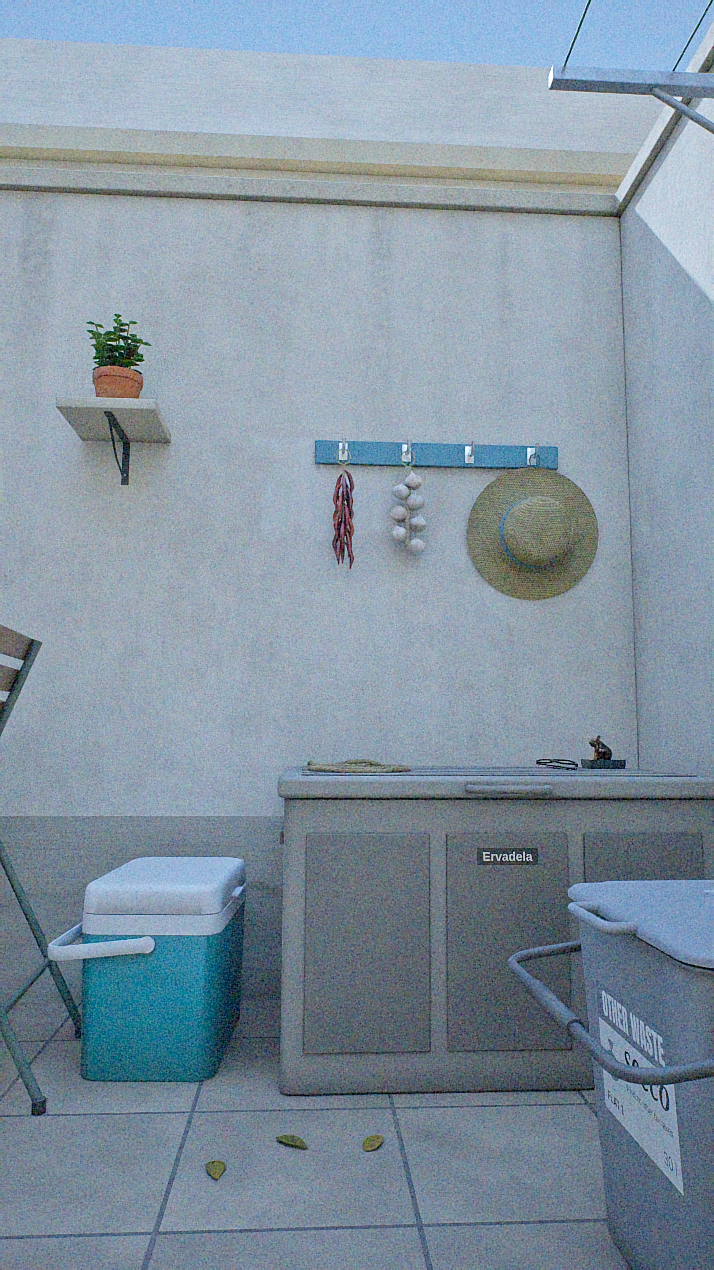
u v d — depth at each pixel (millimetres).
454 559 2072
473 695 2033
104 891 1499
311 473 2076
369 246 2159
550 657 2056
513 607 2066
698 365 1753
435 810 1479
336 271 2145
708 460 1703
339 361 2116
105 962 1483
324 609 2036
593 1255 982
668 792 1494
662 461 1926
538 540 1978
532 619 2065
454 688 2032
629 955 922
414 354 2131
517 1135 1276
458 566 2070
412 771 1626
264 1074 1498
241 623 2020
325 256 2148
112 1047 1468
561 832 1488
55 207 2120
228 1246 995
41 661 1980
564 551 2002
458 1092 1428
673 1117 828
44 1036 1679
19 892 1689
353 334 2127
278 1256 976
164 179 2126
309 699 2008
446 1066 1428
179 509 2045
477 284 2165
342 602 2041
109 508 2034
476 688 2036
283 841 1613
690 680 1770
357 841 1461
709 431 1701
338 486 2020
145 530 2033
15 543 2010
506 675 2044
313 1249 990
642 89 1275
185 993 1476
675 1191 831
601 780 1491
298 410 2094
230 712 1992
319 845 1456
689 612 1779
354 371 2115
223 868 1695
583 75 1258
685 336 1816
